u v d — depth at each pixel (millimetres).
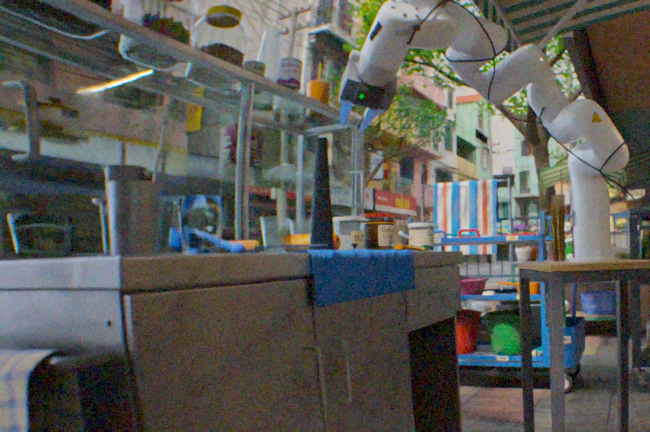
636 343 2747
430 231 1435
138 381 428
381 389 1011
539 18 3433
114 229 466
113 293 434
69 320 455
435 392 1538
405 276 1118
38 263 448
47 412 431
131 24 680
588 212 1209
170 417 471
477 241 2824
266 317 673
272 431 661
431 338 1535
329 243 1041
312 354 783
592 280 1079
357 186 1568
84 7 613
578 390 2837
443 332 1527
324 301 803
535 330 3317
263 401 649
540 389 2885
